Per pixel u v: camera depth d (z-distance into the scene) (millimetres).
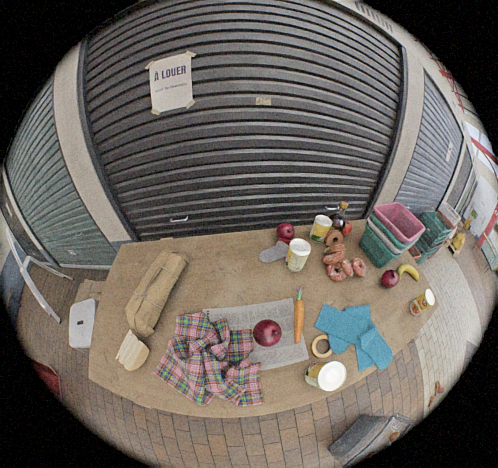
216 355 314
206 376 265
